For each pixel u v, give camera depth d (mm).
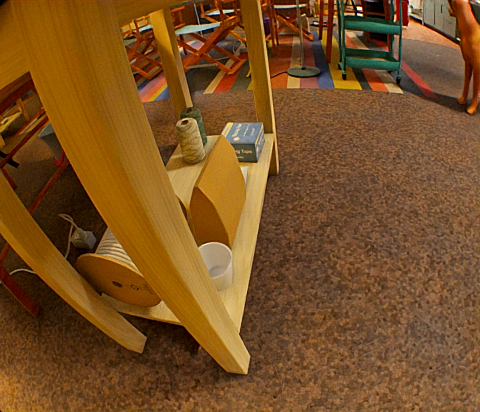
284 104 1648
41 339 742
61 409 558
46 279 437
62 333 764
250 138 895
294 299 794
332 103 1602
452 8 1089
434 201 965
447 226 872
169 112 1803
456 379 504
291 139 1364
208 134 1503
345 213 993
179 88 962
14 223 342
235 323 562
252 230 734
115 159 189
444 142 1227
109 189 213
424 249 829
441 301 687
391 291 753
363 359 630
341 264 851
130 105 196
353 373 608
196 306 349
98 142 179
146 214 231
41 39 120
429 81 1829
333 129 1390
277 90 1816
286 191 1112
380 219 949
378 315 710
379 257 843
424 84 1779
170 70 911
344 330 700
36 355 693
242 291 614
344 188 1082
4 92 356
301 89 1791
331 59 2250
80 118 166
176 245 287
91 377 653
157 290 336
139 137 214
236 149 909
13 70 152
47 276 421
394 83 1791
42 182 1488
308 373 632
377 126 1376
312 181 1133
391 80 1835
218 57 2659
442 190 998
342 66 1879
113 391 625
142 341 724
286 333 723
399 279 775
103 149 184
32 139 2142
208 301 382
